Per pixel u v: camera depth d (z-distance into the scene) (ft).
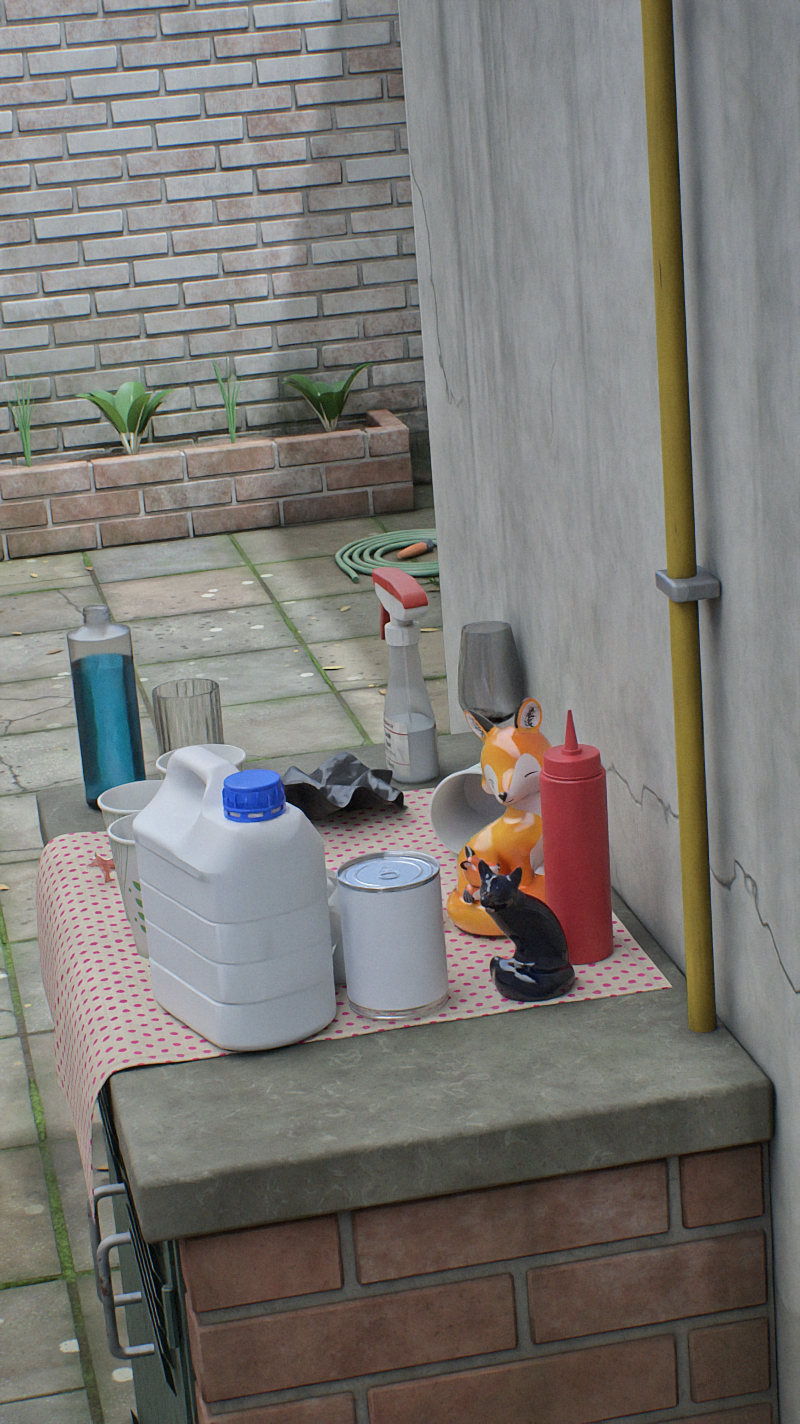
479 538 8.908
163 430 24.884
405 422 25.343
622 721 7.419
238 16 23.986
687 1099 6.418
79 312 24.428
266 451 24.126
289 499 24.306
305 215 24.628
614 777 7.585
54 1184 12.429
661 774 7.099
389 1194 6.325
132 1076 6.735
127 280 24.436
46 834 8.533
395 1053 6.749
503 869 7.390
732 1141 6.474
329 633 20.920
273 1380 6.456
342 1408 6.516
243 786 6.627
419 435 25.425
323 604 21.747
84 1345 11.045
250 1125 6.424
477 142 8.194
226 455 24.061
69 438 24.734
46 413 24.619
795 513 5.778
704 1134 6.453
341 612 21.476
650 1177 6.512
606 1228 6.527
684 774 6.533
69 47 23.789
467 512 9.038
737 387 6.051
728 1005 6.771
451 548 9.374
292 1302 6.426
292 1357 6.449
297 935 6.736
